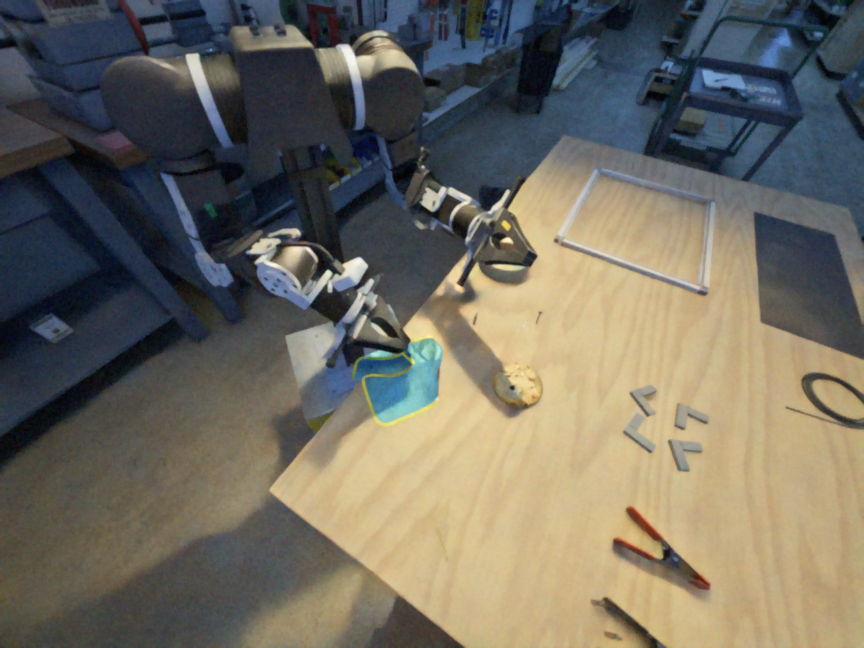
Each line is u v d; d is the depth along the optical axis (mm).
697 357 596
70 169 965
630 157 1090
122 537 1103
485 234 484
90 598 1005
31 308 1408
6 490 1175
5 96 1143
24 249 1341
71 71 960
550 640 355
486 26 3576
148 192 1113
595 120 3556
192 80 389
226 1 1563
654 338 619
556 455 477
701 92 1738
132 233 1558
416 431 491
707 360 592
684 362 588
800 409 539
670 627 365
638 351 599
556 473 462
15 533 1098
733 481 465
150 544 1094
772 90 1805
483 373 558
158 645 948
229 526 1134
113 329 1357
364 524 415
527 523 423
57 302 1433
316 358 1014
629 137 3311
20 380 1202
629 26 6820
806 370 587
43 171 921
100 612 987
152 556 1075
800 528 431
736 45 3704
